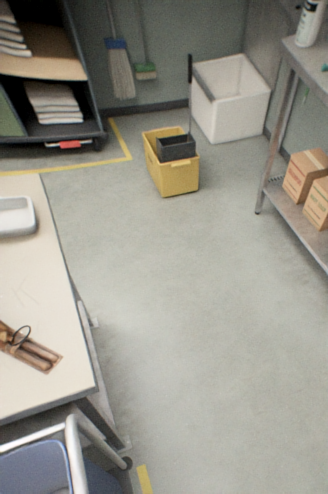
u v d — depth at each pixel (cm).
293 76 172.2
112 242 217.8
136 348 176.2
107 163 263.3
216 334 183.3
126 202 240.0
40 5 244.3
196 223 231.8
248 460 148.5
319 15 157.7
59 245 98.2
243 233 228.5
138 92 291.9
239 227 231.6
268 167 208.4
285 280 207.1
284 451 151.3
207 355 175.8
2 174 246.6
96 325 182.3
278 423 158.0
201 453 149.1
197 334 182.7
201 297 196.9
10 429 127.4
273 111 276.4
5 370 76.2
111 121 294.1
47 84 251.7
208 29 283.9
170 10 269.3
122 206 237.4
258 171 267.7
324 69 152.3
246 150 282.6
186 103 311.6
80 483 61.9
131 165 263.8
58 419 129.9
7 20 219.2
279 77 261.6
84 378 75.9
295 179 205.0
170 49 281.4
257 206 233.5
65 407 132.5
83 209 233.5
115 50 264.3
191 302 194.6
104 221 228.1
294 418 159.7
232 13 285.1
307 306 196.8
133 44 271.7
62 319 84.2
